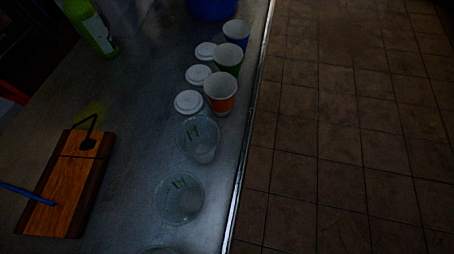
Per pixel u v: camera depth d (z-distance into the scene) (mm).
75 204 425
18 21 1698
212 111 540
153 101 578
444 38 1791
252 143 1360
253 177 1252
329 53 1739
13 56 1818
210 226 422
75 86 612
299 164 1283
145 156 500
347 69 1648
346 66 1665
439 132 1362
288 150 1330
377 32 1851
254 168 1279
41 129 543
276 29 1904
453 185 1196
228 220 382
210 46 654
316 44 1795
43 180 451
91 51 683
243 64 637
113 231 421
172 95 586
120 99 584
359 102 1493
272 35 1865
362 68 1650
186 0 703
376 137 1356
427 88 1537
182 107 544
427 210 1136
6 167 494
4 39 1570
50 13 2113
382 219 1120
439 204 1149
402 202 1159
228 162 487
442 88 1534
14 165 496
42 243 414
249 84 598
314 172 1256
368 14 1977
